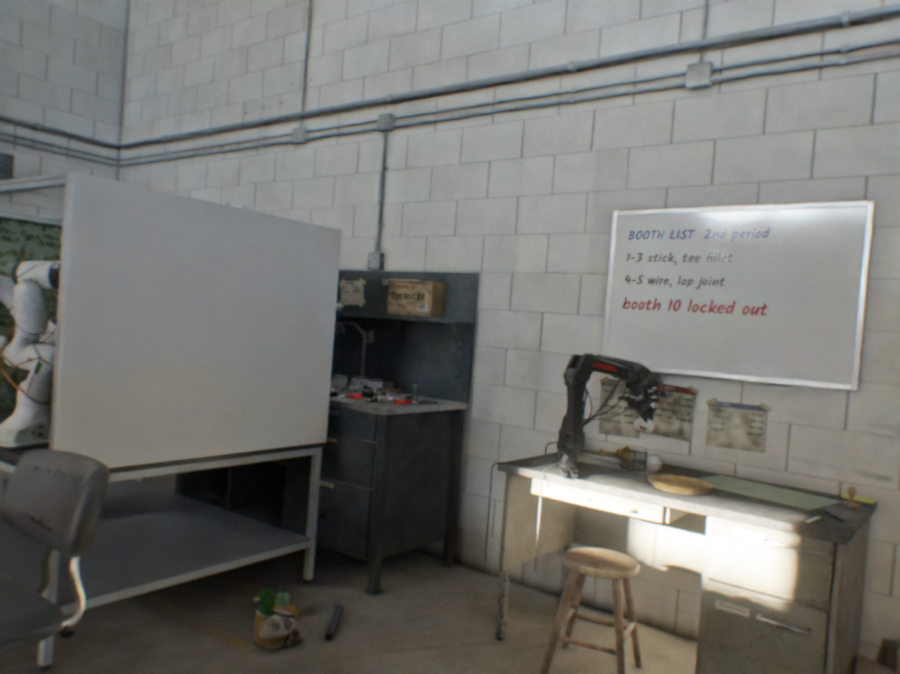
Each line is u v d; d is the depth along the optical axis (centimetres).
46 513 208.8
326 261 344.8
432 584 365.0
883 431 279.1
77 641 275.6
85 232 250.5
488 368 390.7
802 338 296.1
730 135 317.0
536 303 373.8
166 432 281.9
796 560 232.2
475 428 394.8
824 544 227.5
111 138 624.4
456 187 407.2
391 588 355.3
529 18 381.2
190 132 556.1
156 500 398.9
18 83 563.3
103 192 254.6
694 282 323.5
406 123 427.5
